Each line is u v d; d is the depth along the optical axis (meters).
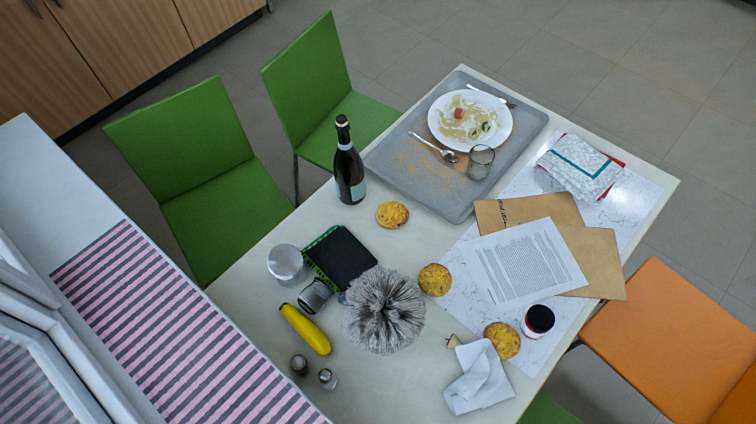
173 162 1.636
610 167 1.339
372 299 1.017
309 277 1.245
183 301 1.049
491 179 1.385
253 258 1.280
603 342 1.406
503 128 1.466
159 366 0.975
